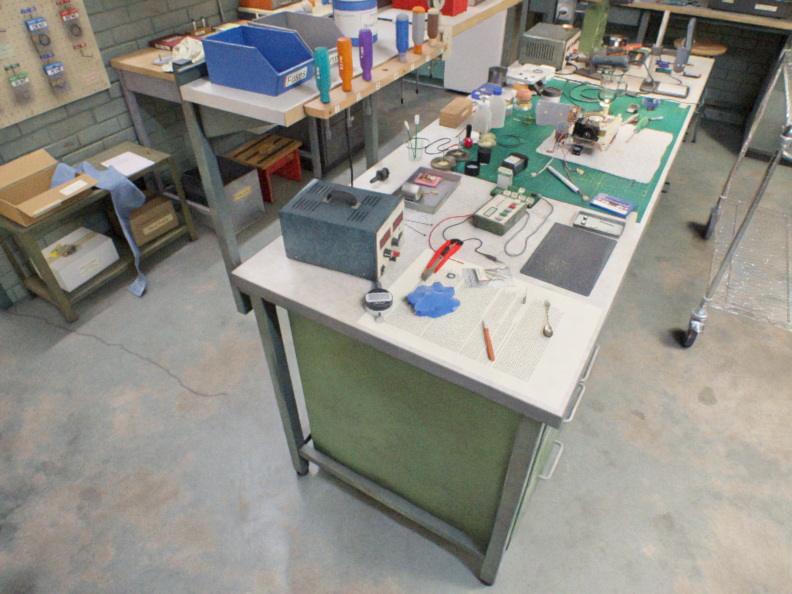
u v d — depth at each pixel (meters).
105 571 1.502
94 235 2.419
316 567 1.516
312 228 1.127
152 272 2.561
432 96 4.293
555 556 1.535
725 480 1.711
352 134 3.349
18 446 1.818
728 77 3.741
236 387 2.021
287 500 1.673
